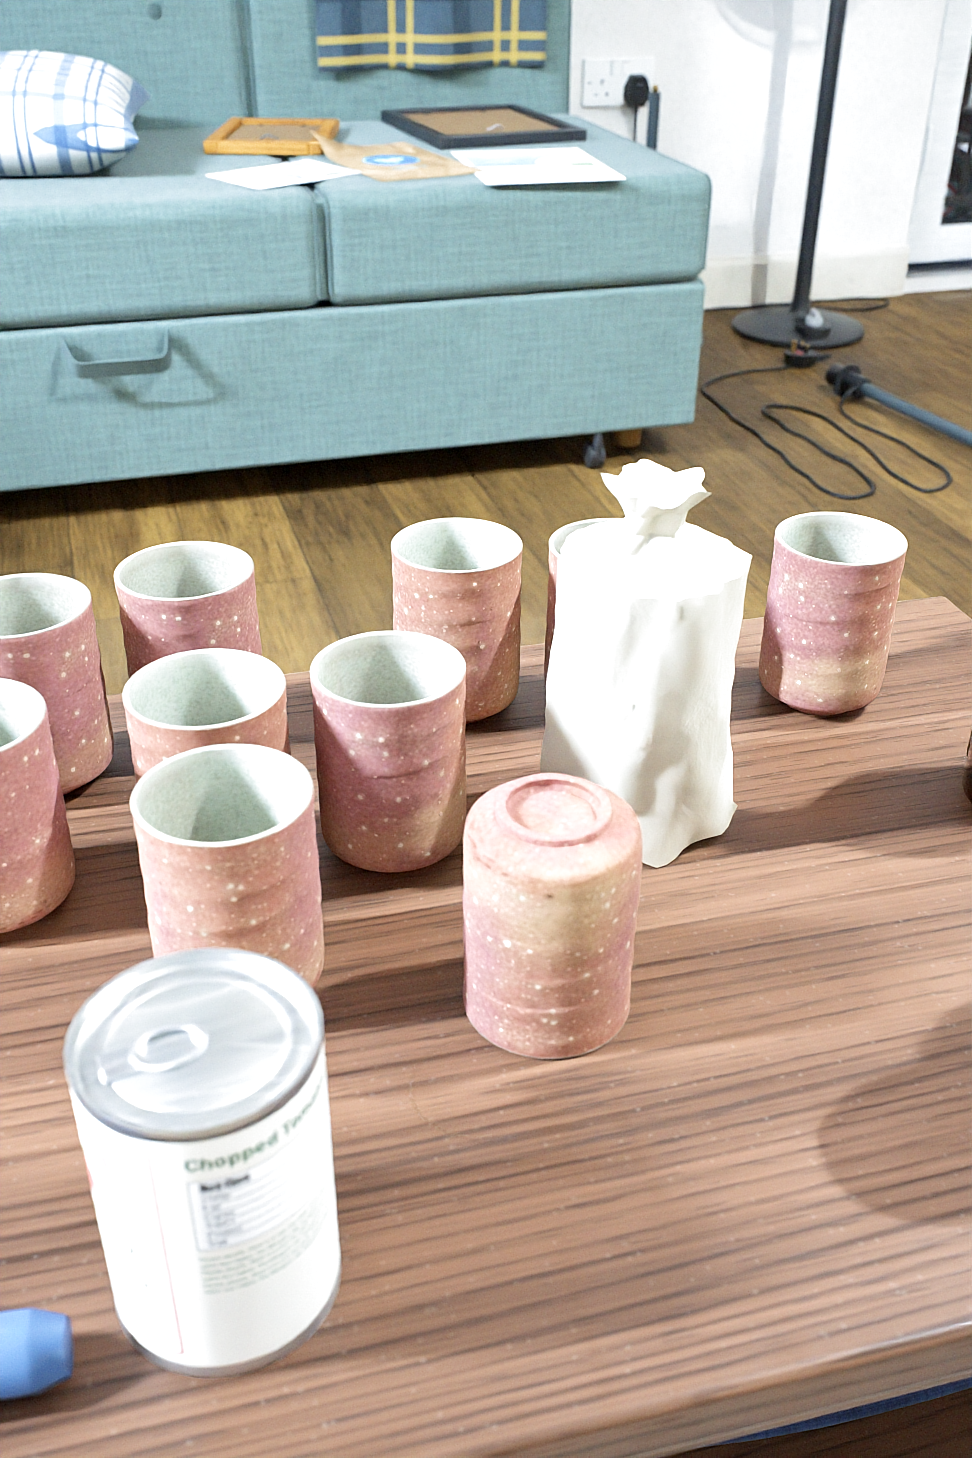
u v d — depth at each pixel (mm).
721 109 2761
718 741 633
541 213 1920
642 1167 500
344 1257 466
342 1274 461
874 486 2105
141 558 708
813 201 2677
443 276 1925
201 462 1966
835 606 718
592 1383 428
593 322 2029
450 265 1920
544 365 2041
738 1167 500
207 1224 392
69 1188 490
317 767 627
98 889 632
